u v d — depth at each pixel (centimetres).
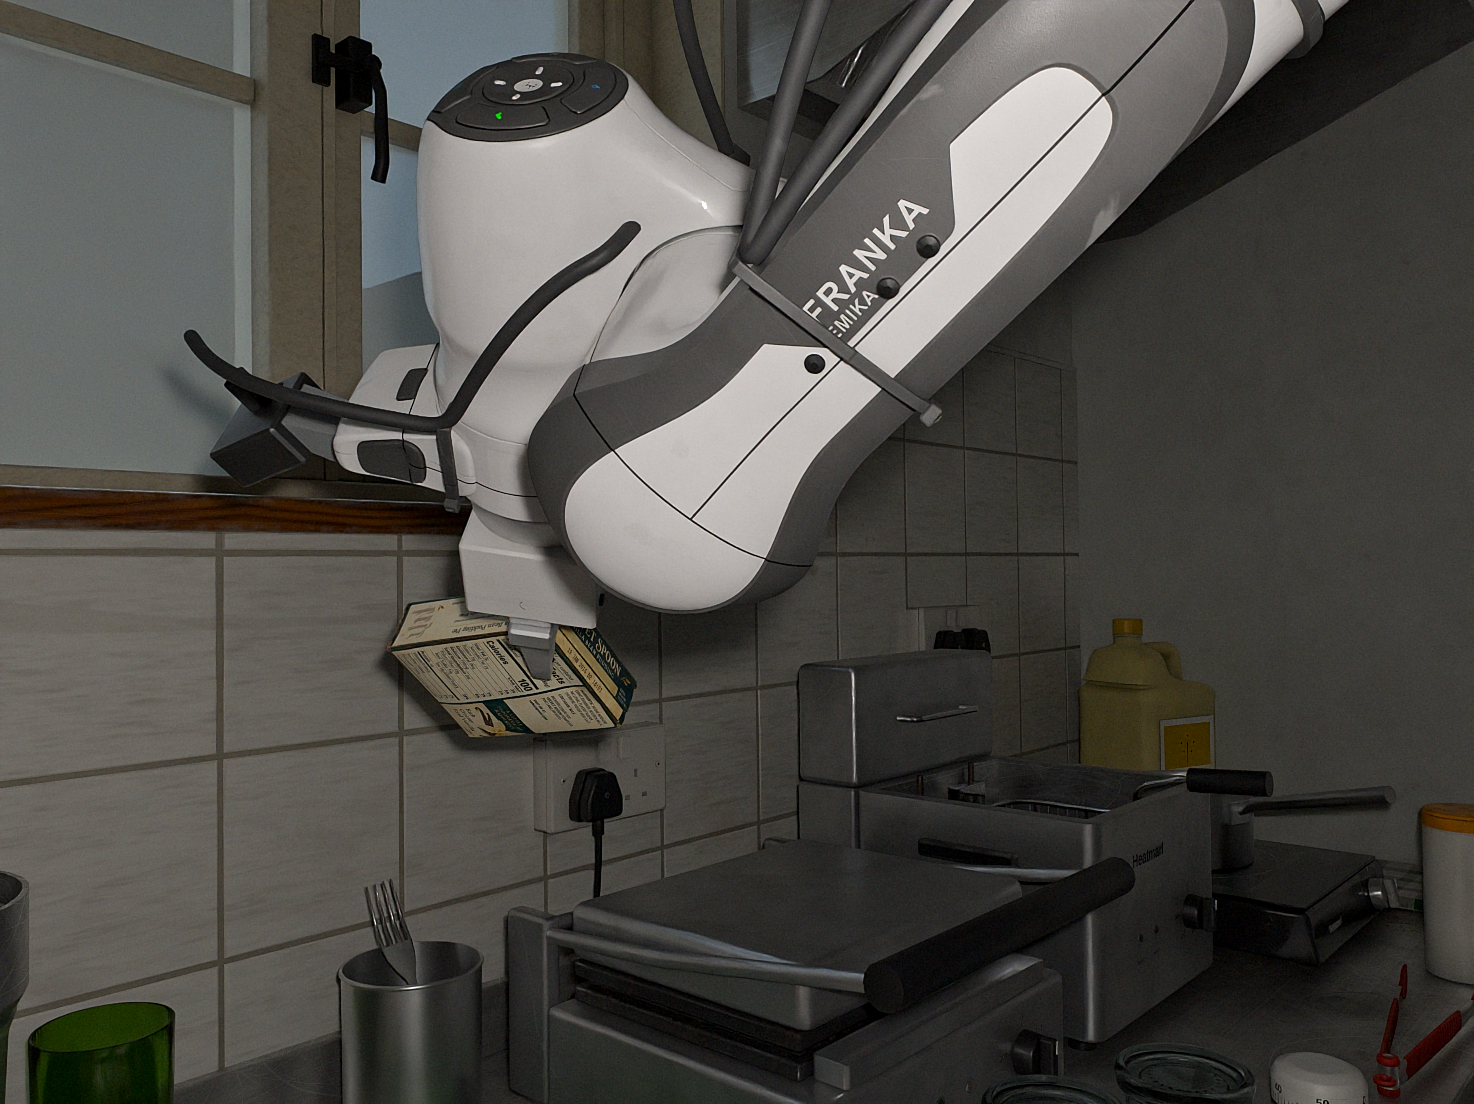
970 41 26.5
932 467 159.1
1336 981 115.2
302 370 103.9
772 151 28.8
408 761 97.7
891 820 110.4
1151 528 183.7
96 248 94.5
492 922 103.8
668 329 35.8
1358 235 163.9
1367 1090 80.2
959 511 164.0
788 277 30.6
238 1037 86.7
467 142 38.4
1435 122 157.6
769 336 31.6
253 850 87.8
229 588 86.9
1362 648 163.3
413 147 116.6
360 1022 81.0
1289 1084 80.8
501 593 54.3
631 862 116.3
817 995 70.7
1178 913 109.3
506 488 48.7
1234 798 133.2
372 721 95.4
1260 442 172.7
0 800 75.4
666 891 87.2
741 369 32.4
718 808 126.0
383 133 104.7
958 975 67.7
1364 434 163.3
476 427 46.7
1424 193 158.4
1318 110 166.2
